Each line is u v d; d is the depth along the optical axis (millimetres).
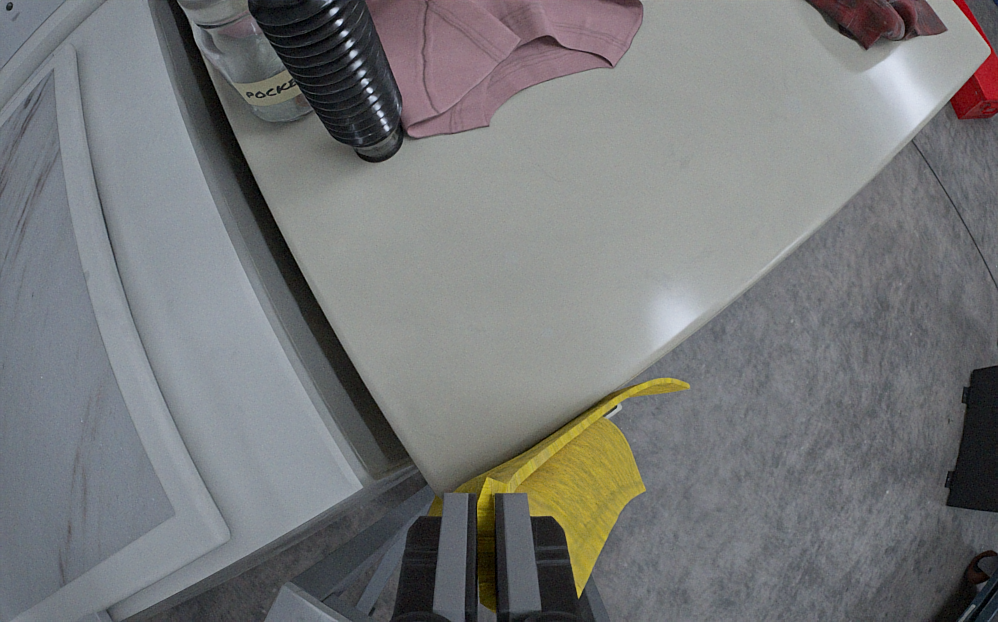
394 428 302
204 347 314
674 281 312
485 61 343
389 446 411
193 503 271
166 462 277
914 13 314
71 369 290
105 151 353
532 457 168
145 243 332
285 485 294
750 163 327
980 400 1055
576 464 292
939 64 345
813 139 330
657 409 1180
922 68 344
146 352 315
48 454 277
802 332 1200
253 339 314
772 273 1235
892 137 329
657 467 1151
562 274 316
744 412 1167
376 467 347
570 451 323
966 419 1099
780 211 319
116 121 359
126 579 259
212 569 284
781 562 1078
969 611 812
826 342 1191
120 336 296
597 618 676
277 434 301
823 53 346
